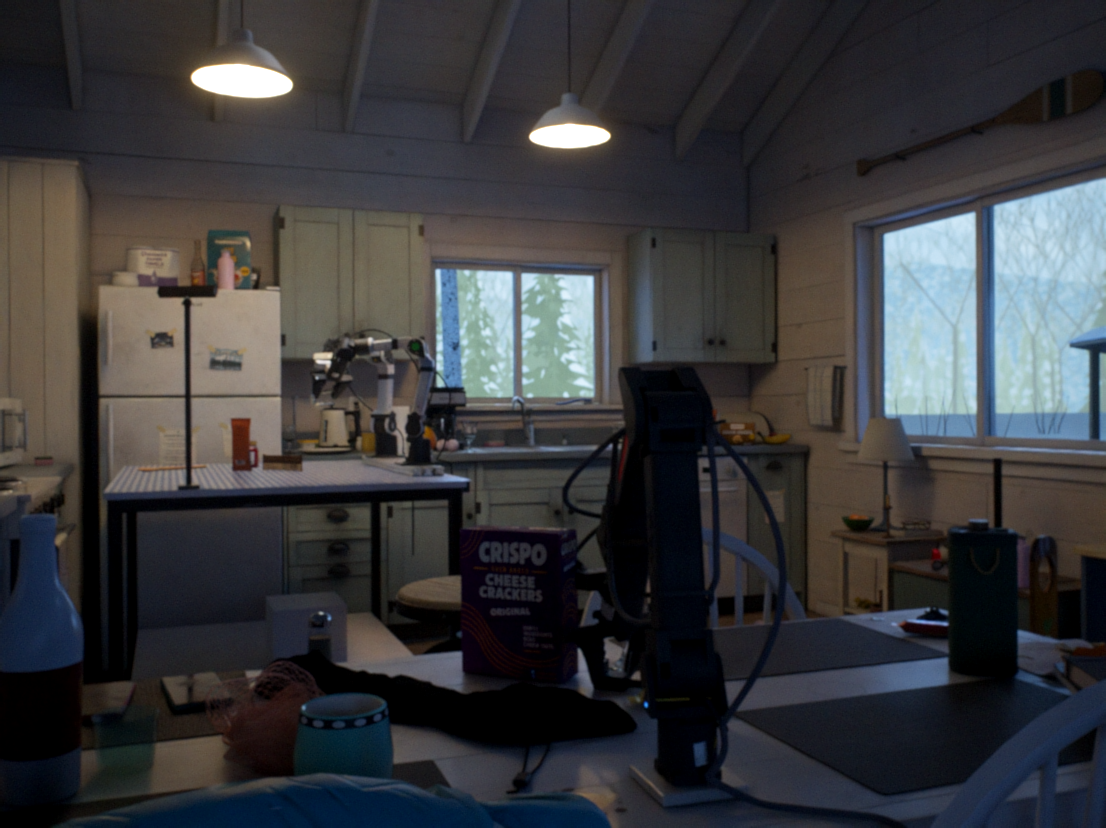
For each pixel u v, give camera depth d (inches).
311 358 198.67
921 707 51.67
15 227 166.18
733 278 230.15
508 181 224.71
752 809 39.05
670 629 41.48
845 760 44.08
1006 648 57.46
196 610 174.06
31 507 112.20
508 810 28.08
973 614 57.92
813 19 215.09
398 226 203.74
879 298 206.70
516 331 228.44
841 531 186.81
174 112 201.07
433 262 221.86
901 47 194.02
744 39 209.55
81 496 173.69
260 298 177.66
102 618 169.01
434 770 43.24
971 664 57.96
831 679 57.36
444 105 219.89
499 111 224.17
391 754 38.51
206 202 202.96
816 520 220.77
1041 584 150.42
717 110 236.31
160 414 172.05
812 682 56.77
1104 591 141.82
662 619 41.58
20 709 39.49
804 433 224.83
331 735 37.12
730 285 229.88
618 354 233.14
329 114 211.44
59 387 168.44
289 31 195.40
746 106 236.70
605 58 212.41
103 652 169.04
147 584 171.37
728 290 229.71
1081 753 44.79
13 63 191.28
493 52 199.78
